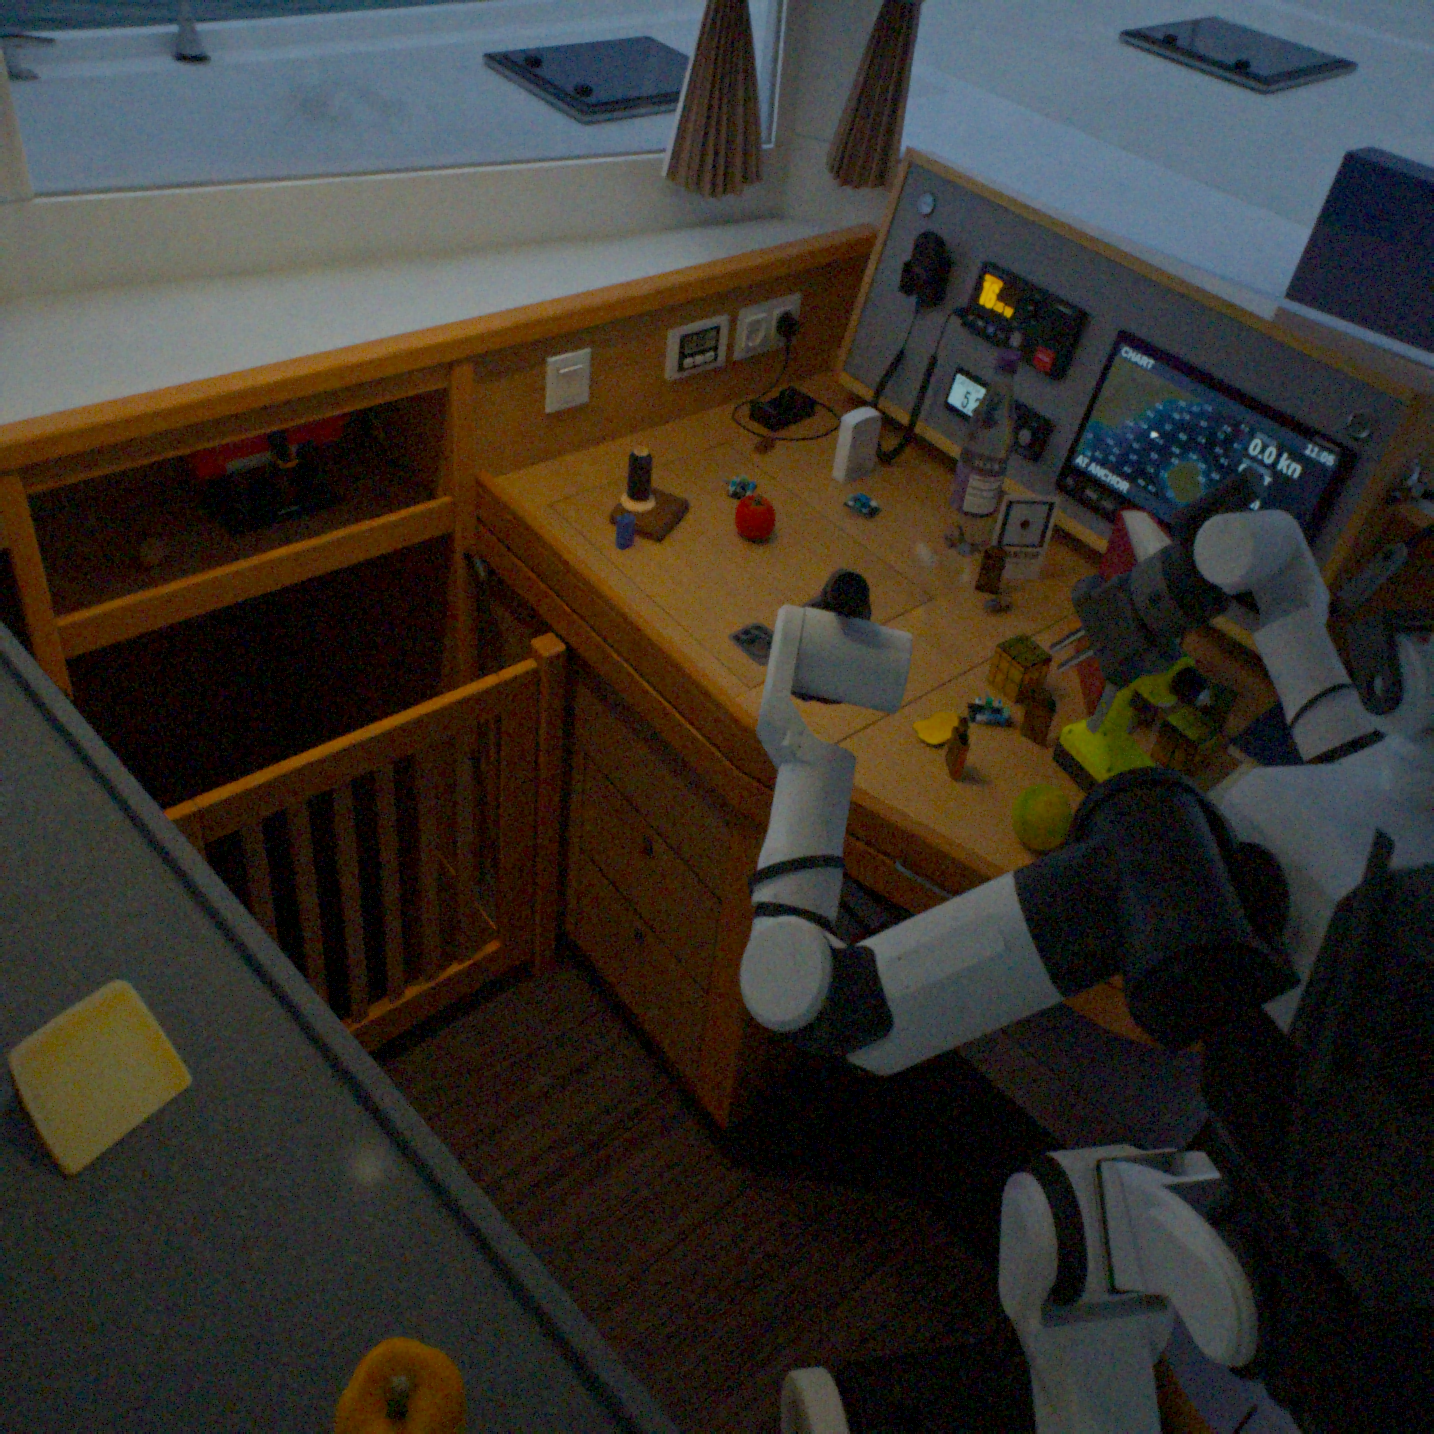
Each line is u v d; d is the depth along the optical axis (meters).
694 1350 1.876
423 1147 0.997
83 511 1.912
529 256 2.148
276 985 1.099
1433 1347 0.980
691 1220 2.021
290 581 1.869
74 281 1.864
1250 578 1.323
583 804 2.108
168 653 2.839
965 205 2.086
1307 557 1.352
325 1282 0.929
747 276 2.166
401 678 2.405
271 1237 0.949
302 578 1.880
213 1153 0.993
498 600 2.130
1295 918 0.901
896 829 1.559
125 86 2.587
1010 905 0.917
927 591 1.932
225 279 1.952
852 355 2.280
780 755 1.066
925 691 1.751
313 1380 0.880
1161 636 1.417
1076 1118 1.695
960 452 2.131
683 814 1.861
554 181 2.150
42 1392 0.859
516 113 2.749
